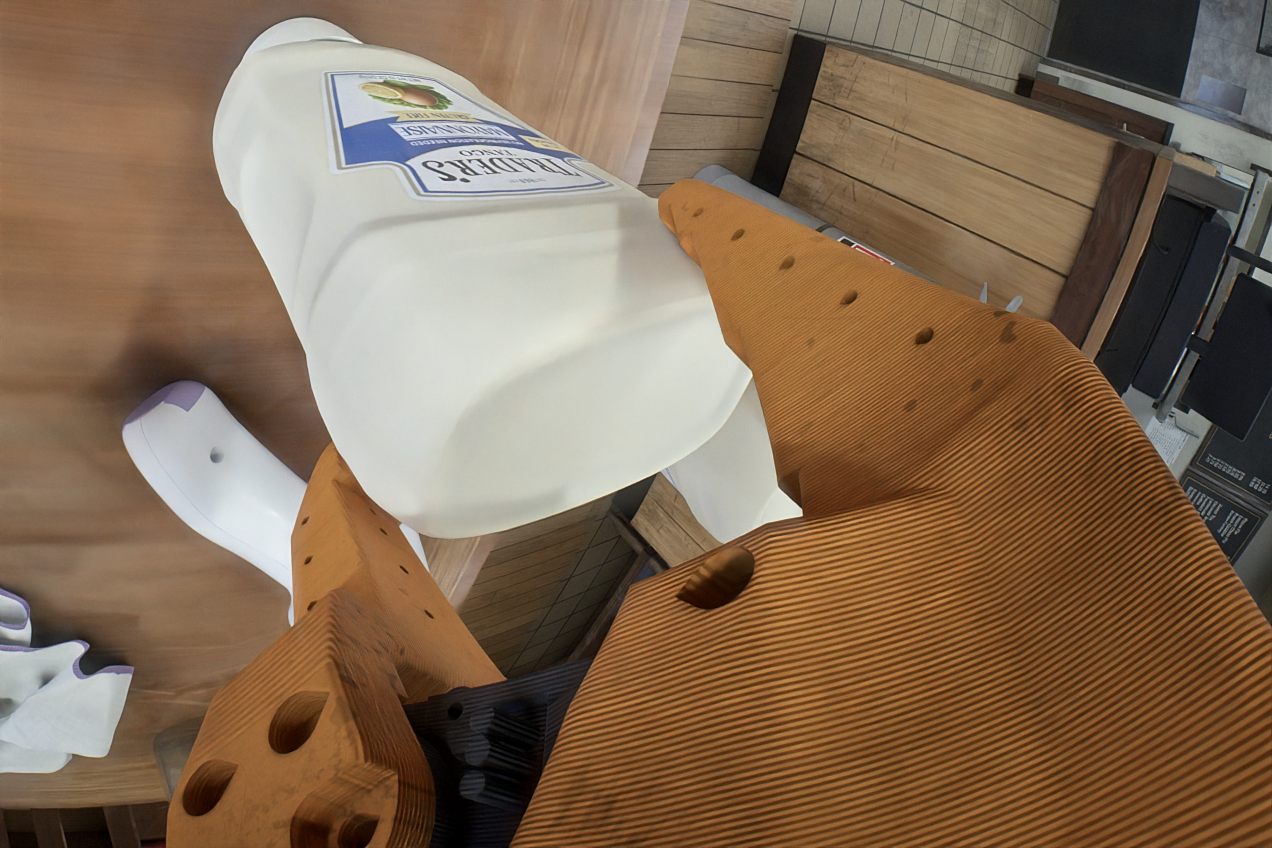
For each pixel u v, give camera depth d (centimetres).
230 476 18.3
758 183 153.7
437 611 6.4
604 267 7.8
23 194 18.6
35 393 19.9
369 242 8.6
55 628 22.3
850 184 129.6
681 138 140.7
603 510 171.6
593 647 160.8
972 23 204.4
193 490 17.7
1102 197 76.0
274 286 22.4
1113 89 221.7
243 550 18.2
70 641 21.6
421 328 7.2
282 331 22.9
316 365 8.6
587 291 7.4
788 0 146.9
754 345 5.1
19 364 19.5
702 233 7.1
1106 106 200.2
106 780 26.5
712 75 140.5
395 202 9.7
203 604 24.9
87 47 18.5
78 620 22.7
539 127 25.2
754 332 5.2
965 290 99.2
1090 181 79.7
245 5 20.0
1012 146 96.5
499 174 10.8
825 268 5.1
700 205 7.6
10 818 122.3
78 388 20.5
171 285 21.0
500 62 23.8
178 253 20.8
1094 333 70.1
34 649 20.4
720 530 12.7
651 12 26.2
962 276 100.6
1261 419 89.5
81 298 19.9
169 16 19.2
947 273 103.9
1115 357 75.2
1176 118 184.0
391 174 10.6
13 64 17.8
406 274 7.8
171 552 23.5
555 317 7.0
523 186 10.3
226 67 20.2
